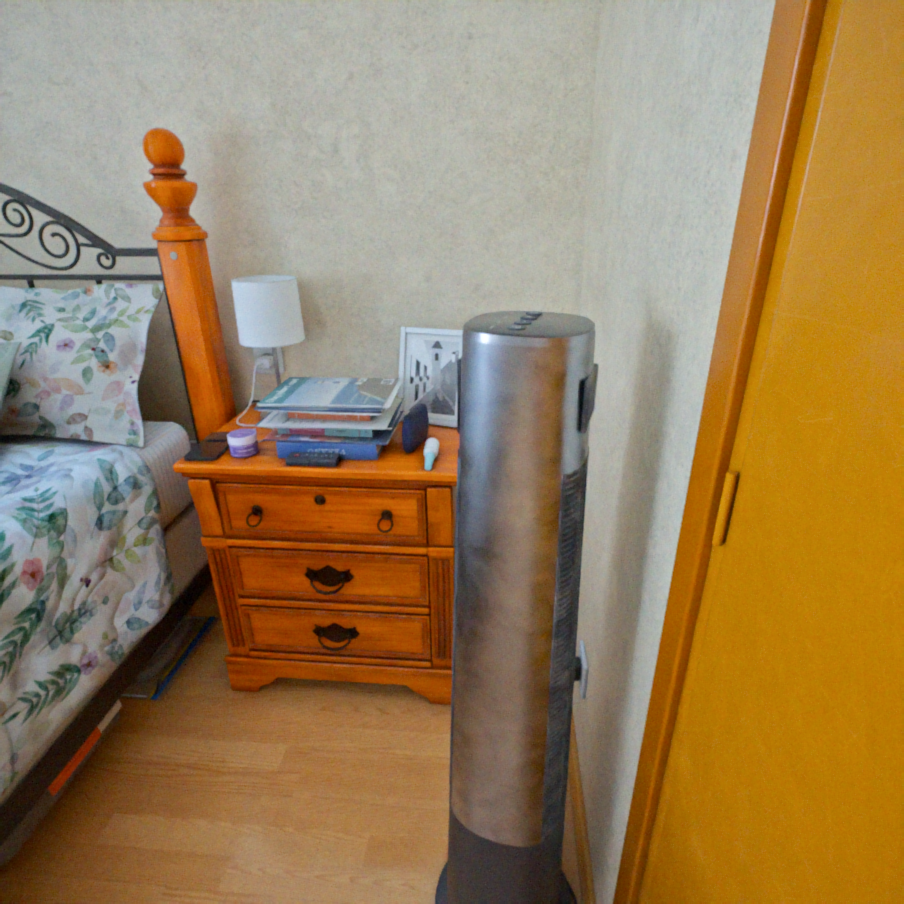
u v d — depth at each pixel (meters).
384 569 1.324
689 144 0.588
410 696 1.504
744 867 0.401
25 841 1.167
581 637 1.250
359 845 1.155
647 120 0.776
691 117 0.584
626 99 0.926
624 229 0.911
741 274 0.413
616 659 0.875
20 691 0.961
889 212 0.268
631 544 0.797
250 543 1.321
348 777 1.292
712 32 0.529
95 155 1.421
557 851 0.887
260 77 1.320
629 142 0.892
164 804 1.237
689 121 0.591
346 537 1.291
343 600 1.377
